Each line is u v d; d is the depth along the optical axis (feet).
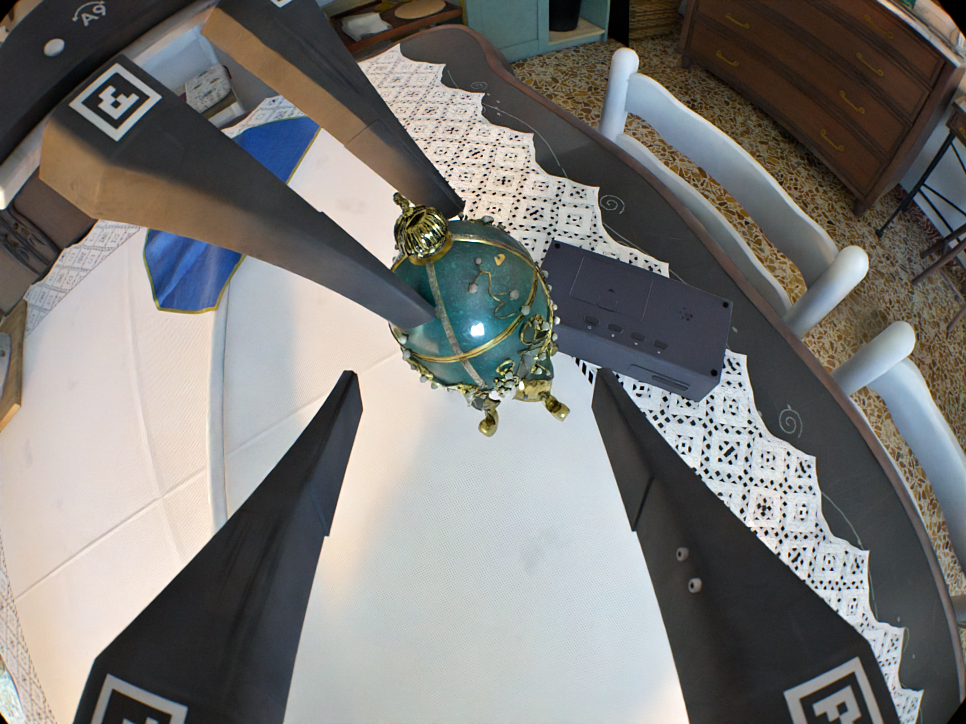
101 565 0.914
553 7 5.333
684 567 0.245
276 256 0.386
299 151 1.452
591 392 1.010
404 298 0.457
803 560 0.797
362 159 0.513
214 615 0.191
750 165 1.341
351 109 0.450
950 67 1.644
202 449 1.036
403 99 1.518
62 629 0.819
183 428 1.064
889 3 1.837
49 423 1.121
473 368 0.551
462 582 0.873
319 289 1.190
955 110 1.990
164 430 1.067
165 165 0.252
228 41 0.359
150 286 1.288
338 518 0.946
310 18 0.379
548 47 5.828
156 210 0.282
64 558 0.921
